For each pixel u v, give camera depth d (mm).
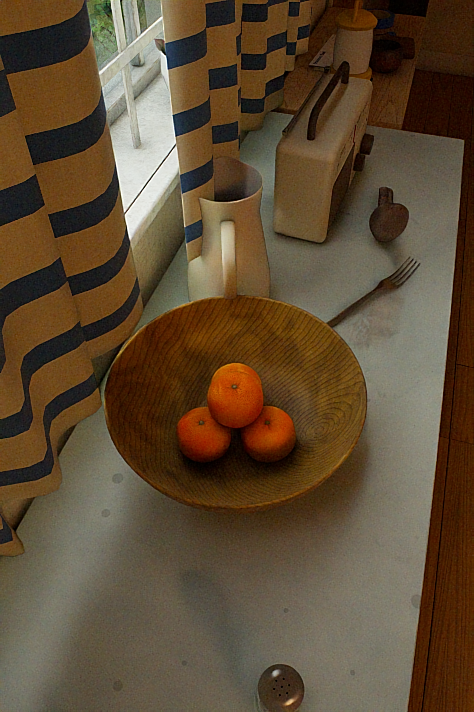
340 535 592
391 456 652
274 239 912
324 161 780
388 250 891
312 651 519
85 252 499
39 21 350
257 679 505
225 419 593
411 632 528
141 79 923
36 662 515
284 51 906
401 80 1333
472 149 2628
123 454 545
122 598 554
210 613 543
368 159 1065
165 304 820
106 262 524
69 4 358
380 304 811
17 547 457
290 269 864
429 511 608
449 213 952
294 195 840
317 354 672
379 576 563
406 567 569
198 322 695
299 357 688
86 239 490
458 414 1663
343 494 623
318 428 647
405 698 492
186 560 578
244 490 607
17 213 370
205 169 633
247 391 593
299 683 428
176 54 517
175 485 589
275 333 698
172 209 870
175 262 879
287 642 525
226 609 546
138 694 498
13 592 558
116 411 604
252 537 593
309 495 623
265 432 606
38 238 392
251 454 619
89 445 668
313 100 876
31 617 542
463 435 1616
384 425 680
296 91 1298
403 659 513
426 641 1262
